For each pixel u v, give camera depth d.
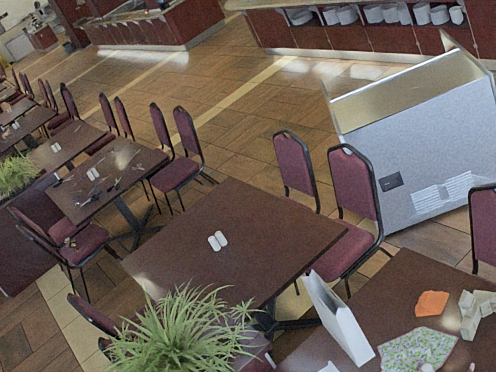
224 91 7.630
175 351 2.235
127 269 3.473
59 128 8.150
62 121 8.610
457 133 3.393
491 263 2.500
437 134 3.396
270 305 3.697
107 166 5.102
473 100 3.277
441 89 3.307
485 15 4.521
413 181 3.571
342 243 3.205
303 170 3.592
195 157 6.285
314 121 5.703
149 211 5.617
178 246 3.426
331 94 6.047
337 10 6.153
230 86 7.688
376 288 2.415
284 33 7.223
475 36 4.757
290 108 6.219
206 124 6.940
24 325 4.990
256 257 2.988
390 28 5.534
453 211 3.707
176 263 3.283
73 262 4.569
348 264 3.103
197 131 6.886
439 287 2.254
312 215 3.069
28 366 4.430
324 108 5.844
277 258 2.901
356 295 2.436
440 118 3.339
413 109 3.308
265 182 5.147
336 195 3.405
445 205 3.672
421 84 3.468
